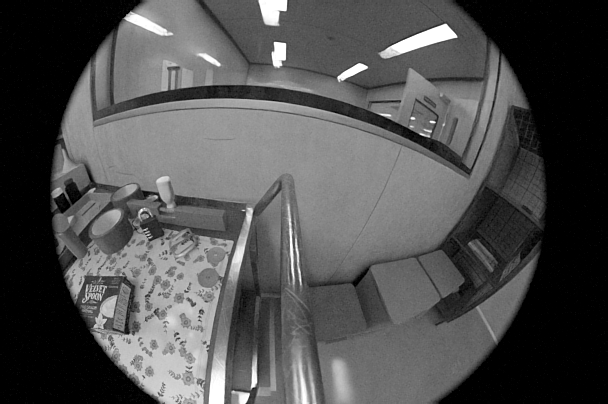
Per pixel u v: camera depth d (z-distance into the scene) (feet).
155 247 0.635
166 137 0.923
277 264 2.035
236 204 1.137
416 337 1.764
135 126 0.776
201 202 1.093
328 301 1.762
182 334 0.330
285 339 0.214
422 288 1.566
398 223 1.821
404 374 1.076
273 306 2.503
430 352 1.309
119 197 0.738
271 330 2.048
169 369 0.173
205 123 0.937
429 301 1.342
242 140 1.060
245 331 1.551
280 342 1.866
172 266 0.589
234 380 0.851
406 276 1.795
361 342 1.907
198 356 0.280
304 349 0.189
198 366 0.243
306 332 0.223
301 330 0.225
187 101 0.802
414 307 1.304
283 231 0.501
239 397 0.800
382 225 1.788
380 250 2.161
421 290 1.536
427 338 1.651
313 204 1.468
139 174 1.040
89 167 0.755
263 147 1.112
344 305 1.715
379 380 1.112
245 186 1.286
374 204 1.557
